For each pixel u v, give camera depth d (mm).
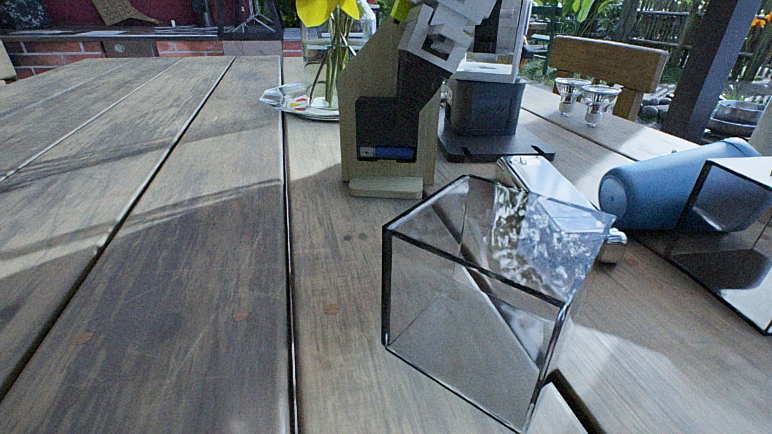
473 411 174
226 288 239
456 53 270
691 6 5912
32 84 756
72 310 221
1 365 188
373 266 266
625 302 237
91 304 225
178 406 170
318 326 217
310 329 215
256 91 728
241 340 203
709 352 204
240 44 2542
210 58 1096
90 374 184
